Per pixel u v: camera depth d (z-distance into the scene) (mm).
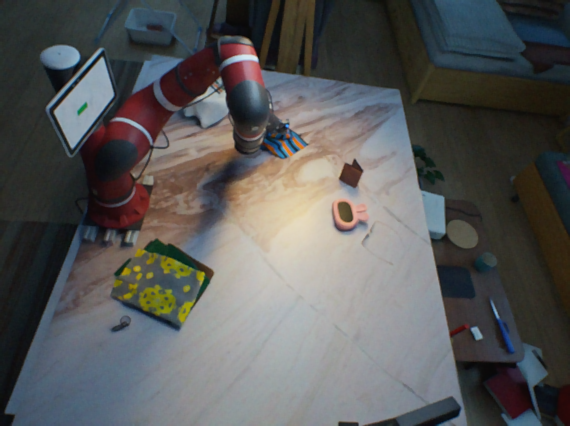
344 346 1232
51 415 1013
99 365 1097
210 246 1360
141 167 1507
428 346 1273
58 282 1213
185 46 3121
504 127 3300
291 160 1643
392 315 1316
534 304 2359
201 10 3612
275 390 1129
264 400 1110
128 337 1151
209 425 1055
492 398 2003
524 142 3227
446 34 2887
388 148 1773
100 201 1233
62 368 1078
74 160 2450
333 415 1115
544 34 3347
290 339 1219
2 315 1870
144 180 1438
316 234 1453
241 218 1444
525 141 3236
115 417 1032
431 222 1947
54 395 1039
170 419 1049
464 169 2934
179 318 1176
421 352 1258
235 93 916
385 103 1955
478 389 2018
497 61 3010
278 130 1608
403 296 1362
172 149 1580
